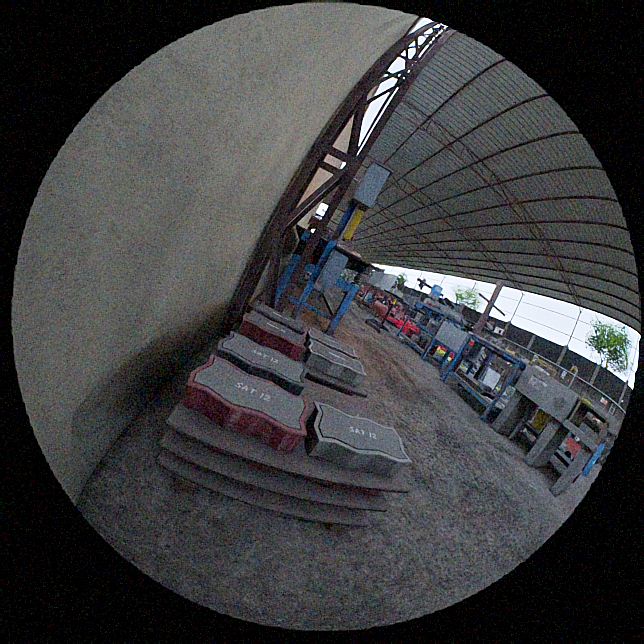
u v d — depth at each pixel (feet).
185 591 0.434
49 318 0.458
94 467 0.873
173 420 1.134
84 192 0.434
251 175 1.929
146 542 0.680
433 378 9.616
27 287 0.284
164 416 1.835
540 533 1.484
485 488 2.938
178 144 0.797
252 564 0.973
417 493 2.426
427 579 1.091
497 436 5.993
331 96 2.468
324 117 2.937
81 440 0.745
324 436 1.440
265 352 2.148
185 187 1.087
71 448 0.616
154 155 0.695
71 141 0.205
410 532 1.744
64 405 0.598
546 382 5.252
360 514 1.637
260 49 0.682
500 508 2.403
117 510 0.745
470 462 3.727
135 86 0.301
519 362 6.453
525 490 3.106
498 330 9.896
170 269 1.413
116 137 0.425
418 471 2.917
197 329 2.696
